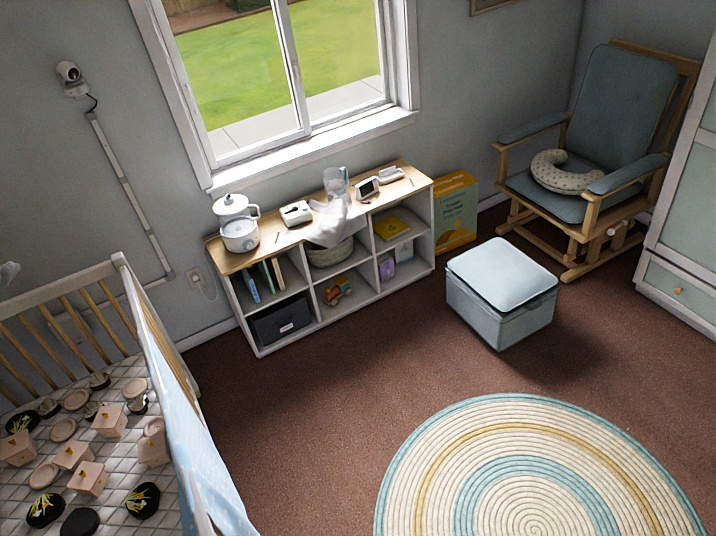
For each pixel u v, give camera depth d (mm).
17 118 1840
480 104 2924
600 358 2467
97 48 1845
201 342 2840
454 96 2796
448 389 2437
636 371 2391
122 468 1792
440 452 2200
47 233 2113
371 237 2604
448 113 2841
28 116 1853
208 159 2396
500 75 2880
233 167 2466
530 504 1998
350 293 2908
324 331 2806
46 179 1998
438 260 3131
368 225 2558
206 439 1911
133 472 1776
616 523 1911
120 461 1813
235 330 2891
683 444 2109
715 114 1982
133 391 2017
